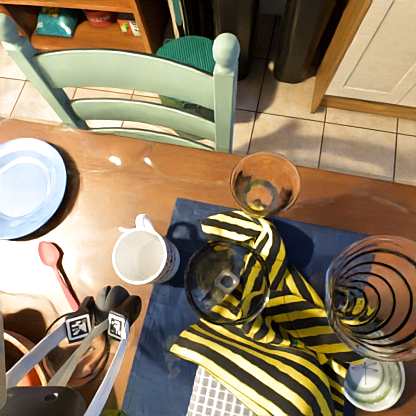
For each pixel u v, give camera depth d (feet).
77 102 2.025
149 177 1.659
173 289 1.479
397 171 4.004
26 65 1.680
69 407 0.449
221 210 1.564
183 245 1.532
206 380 1.148
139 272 1.480
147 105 1.944
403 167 4.011
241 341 1.313
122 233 1.587
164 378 1.372
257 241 1.421
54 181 1.667
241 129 4.411
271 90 4.542
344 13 3.342
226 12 3.396
